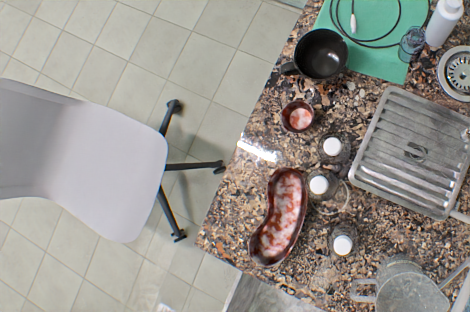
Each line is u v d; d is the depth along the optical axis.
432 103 0.682
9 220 1.599
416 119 0.680
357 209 0.677
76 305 1.514
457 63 0.653
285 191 0.687
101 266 1.544
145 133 1.118
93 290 1.524
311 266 0.662
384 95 0.689
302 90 0.720
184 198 1.587
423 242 0.662
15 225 1.592
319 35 0.677
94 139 1.159
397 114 0.700
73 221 1.586
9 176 0.974
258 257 0.647
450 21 0.590
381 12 0.740
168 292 1.515
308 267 0.662
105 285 1.528
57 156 1.132
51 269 1.548
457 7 0.559
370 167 0.669
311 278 0.659
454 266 0.652
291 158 0.698
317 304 0.650
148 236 1.562
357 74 0.721
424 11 0.737
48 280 1.539
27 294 1.530
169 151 1.626
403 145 0.673
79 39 1.753
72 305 1.515
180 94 1.670
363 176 0.667
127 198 1.084
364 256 0.662
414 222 0.669
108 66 1.715
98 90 1.695
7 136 0.934
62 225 1.584
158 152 1.120
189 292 1.514
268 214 0.647
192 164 1.492
